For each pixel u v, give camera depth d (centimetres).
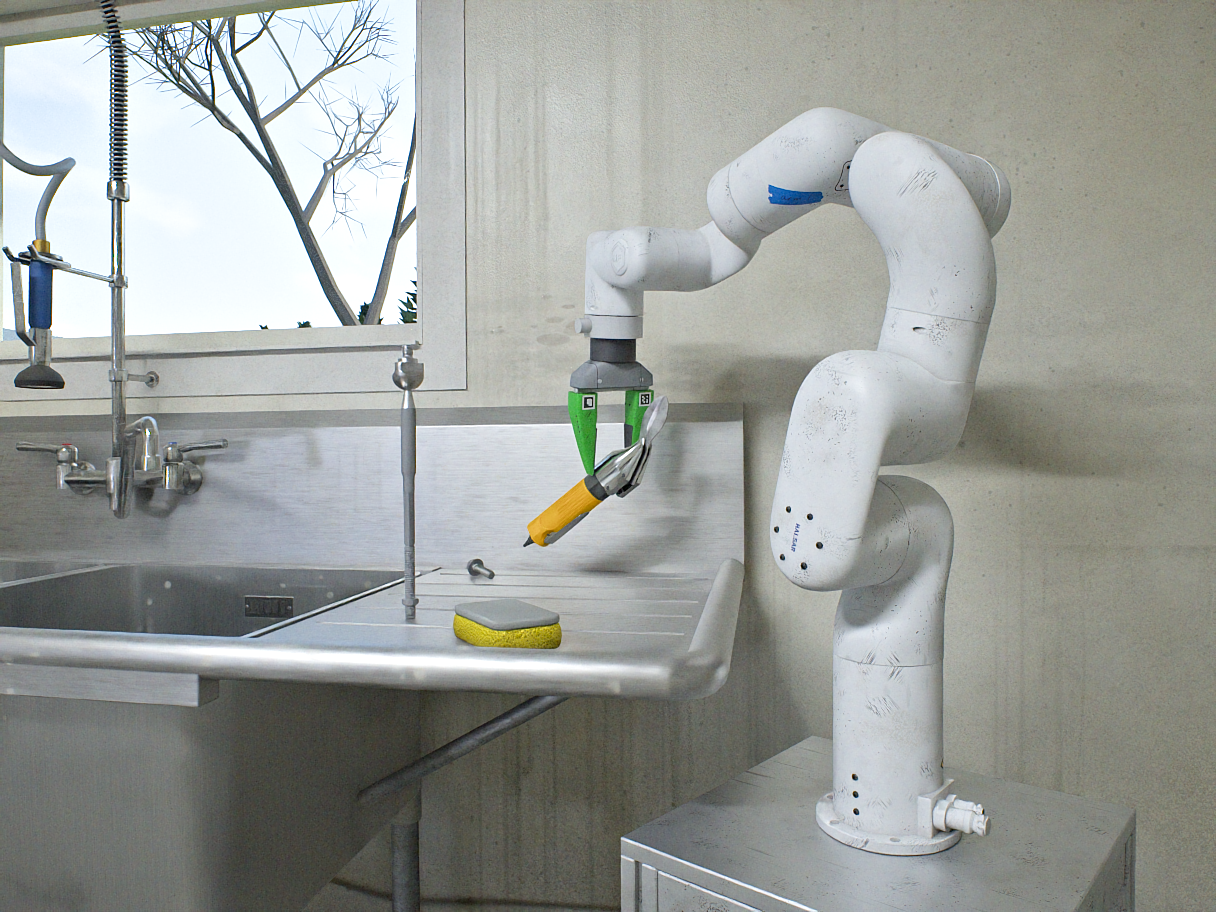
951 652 124.9
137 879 79.6
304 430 137.7
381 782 104.9
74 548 145.6
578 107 134.6
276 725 89.1
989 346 123.8
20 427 148.5
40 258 121.3
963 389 69.8
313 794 96.4
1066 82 121.7
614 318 105.7
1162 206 119.5
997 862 68.9
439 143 138.2
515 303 136.5
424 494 134.1
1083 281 121.4
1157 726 119.8
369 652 71.2
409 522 93.7
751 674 130.1
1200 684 118.8
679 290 104.0
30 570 142.6
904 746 71.8
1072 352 121.8
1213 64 118.2
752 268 129.8
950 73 124.6
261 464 139.1
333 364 141.6
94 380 149.9
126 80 139.8
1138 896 120.3
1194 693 118.9
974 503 124.2
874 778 72.5
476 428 132.5
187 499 141.6
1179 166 119.1
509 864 137.0
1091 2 121.0
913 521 71.2
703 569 126.3
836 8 127.4
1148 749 120.0
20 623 118.5
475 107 137.6
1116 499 120.8
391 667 70.2
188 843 79.0
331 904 142.6
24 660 76.8
